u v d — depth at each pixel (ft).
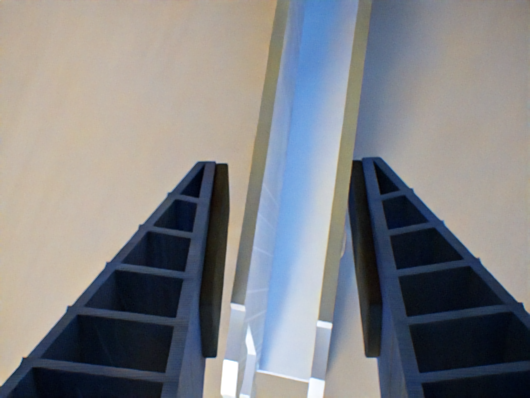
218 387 0.522
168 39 0.538
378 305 0.334
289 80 0.460
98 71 0.543
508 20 0.511
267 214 0.425
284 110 0.451
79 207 0.539
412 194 0.385
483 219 0.507
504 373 0.273
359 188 0.401
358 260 0.373
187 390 0.300
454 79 0.513
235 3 0.533
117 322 0.312
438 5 0.517
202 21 0.535
